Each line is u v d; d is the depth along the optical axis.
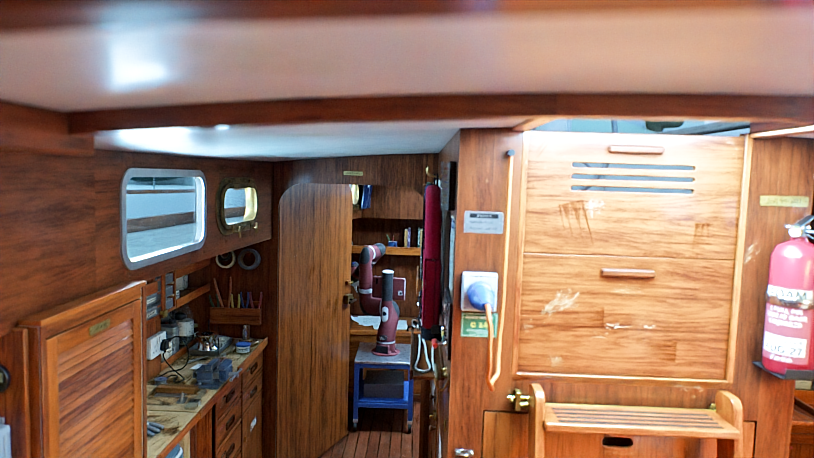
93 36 0.475
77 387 1.401
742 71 0.688
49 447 1.294
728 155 1.489
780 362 1.416
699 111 0.863
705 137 1.486
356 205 4.663
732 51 0.581
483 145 1.491
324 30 0.483
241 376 2.801
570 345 1.542
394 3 0.292
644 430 1.381
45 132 0.836
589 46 0.560
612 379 1.535
